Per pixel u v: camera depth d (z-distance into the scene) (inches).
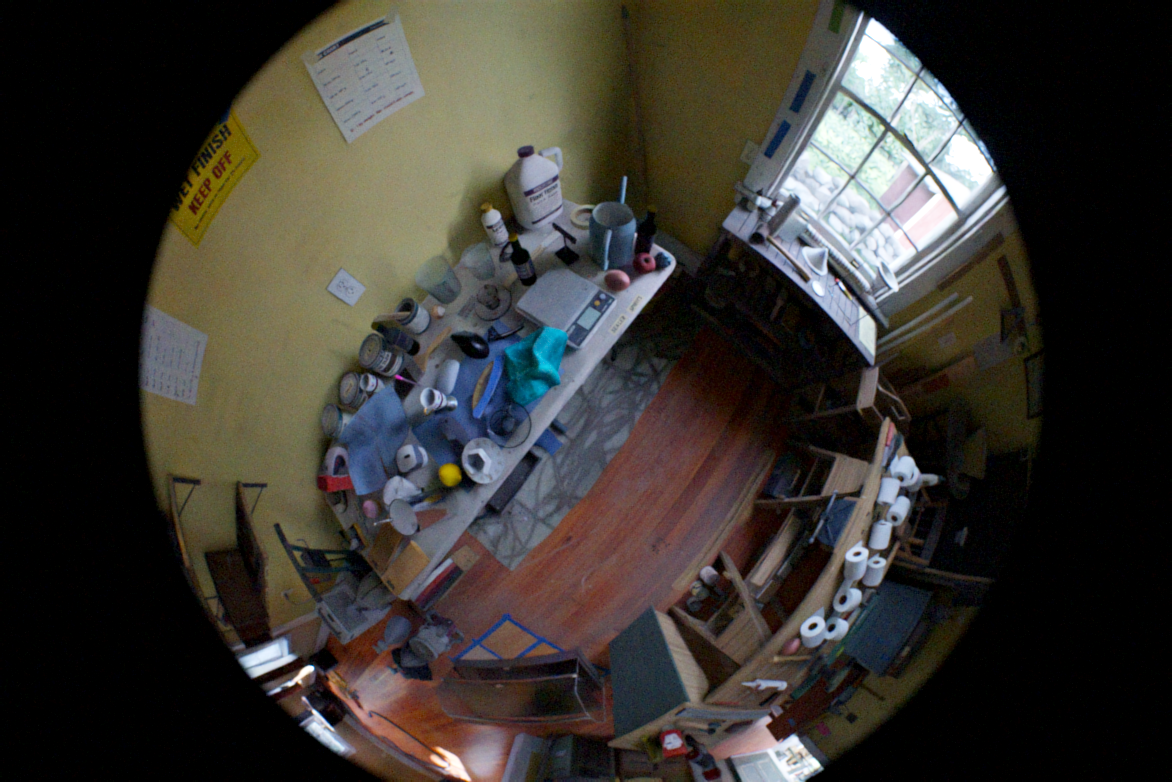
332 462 21.29
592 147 34.97
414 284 27.71
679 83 22.21
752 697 12.41
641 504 50.28
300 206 8.86
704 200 42.48
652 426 54.20
